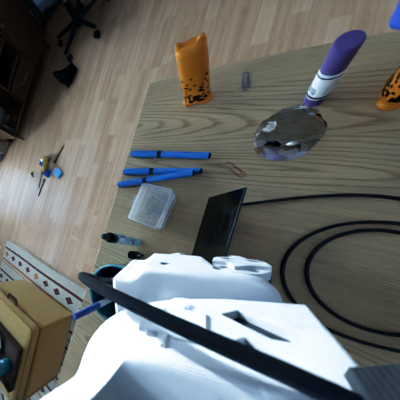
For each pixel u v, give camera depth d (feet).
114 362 0.168
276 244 0.703
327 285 0.603
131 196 1.139
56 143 5.458
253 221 0.757
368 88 0.582
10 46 5.476
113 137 4.142
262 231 0.735
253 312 0.172
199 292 0.233
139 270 0.290
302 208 0.667
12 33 5.280
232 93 0.856
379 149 0.557
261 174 0.757
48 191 5.408
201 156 0.886
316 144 0.659
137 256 1.002
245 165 0.796
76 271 4.344
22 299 4.048
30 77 6.038
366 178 0.571
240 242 0.777
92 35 5.050
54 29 6.421
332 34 2.095
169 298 0.258
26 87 6.036
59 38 5.781
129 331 0.190
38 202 5.656
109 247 1.195
